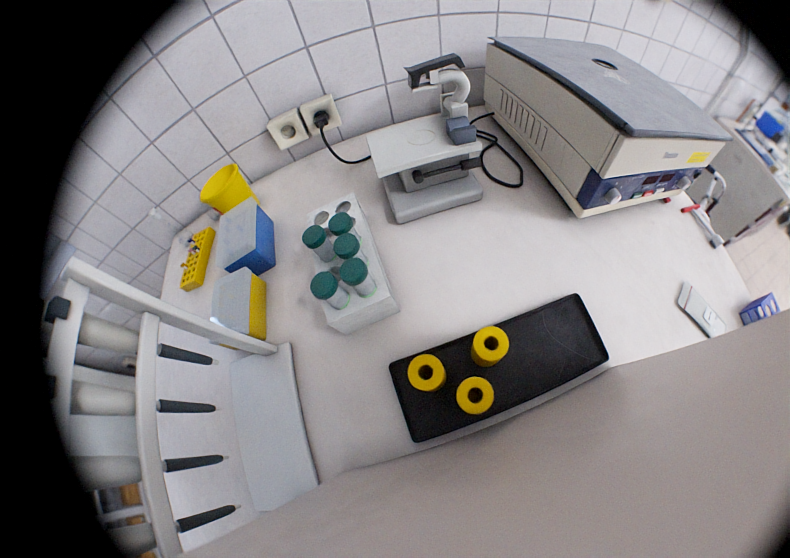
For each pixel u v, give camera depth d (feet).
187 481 0.936
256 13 0.668
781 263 4.470
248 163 1.607
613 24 1.212
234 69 0.908
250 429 1.045
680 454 0.200
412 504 0.421
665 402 0.367
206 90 0.909
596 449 0.355
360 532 0.329
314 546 0.286
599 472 0.277
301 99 1.367
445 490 0.453
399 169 1.134
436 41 1.302
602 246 1.367
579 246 1.371
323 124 1.439
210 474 0.971
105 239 1.133
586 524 0.184
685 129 0.768
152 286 1.979
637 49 1.444
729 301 1.201
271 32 0.826
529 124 1.344
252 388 1.122
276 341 1.250
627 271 1.306
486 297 1.285
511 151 1.676
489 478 0.441
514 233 1.412
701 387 0.317
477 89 1.800
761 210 2.294
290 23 0.832
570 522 0.201
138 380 0.402
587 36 1.358
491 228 1.429
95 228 0.980
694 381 0.361
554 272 1.318
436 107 1.880
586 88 0.847
